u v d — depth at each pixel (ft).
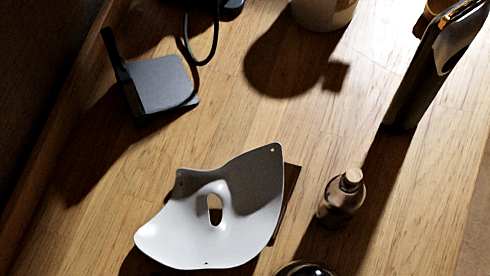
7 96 1.700
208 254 1.726
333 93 1.905
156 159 1.952
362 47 1.941
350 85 1.903
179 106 1.961
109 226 1.904
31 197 1.909
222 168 1.779
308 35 1.996
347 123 1.861
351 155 1.823
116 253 1.867
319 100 1.906
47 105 1.951
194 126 1.965
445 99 1.824
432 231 1.698
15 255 1.935
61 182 1.993
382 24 1.955
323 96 1.908
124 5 2.125
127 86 1.743
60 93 1.935
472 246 4.348
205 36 2.076
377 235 1.725
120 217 1.907
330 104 1.894
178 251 1.777
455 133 1.781
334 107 1.888
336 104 1.890
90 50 1.979
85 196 1.958
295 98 1.926
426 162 1.769
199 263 1.697
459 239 1.675
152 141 1.977
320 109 1.895
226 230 1.781
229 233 1.768
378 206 1.753
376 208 1.752
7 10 1.558
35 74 1.811
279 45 2.005
